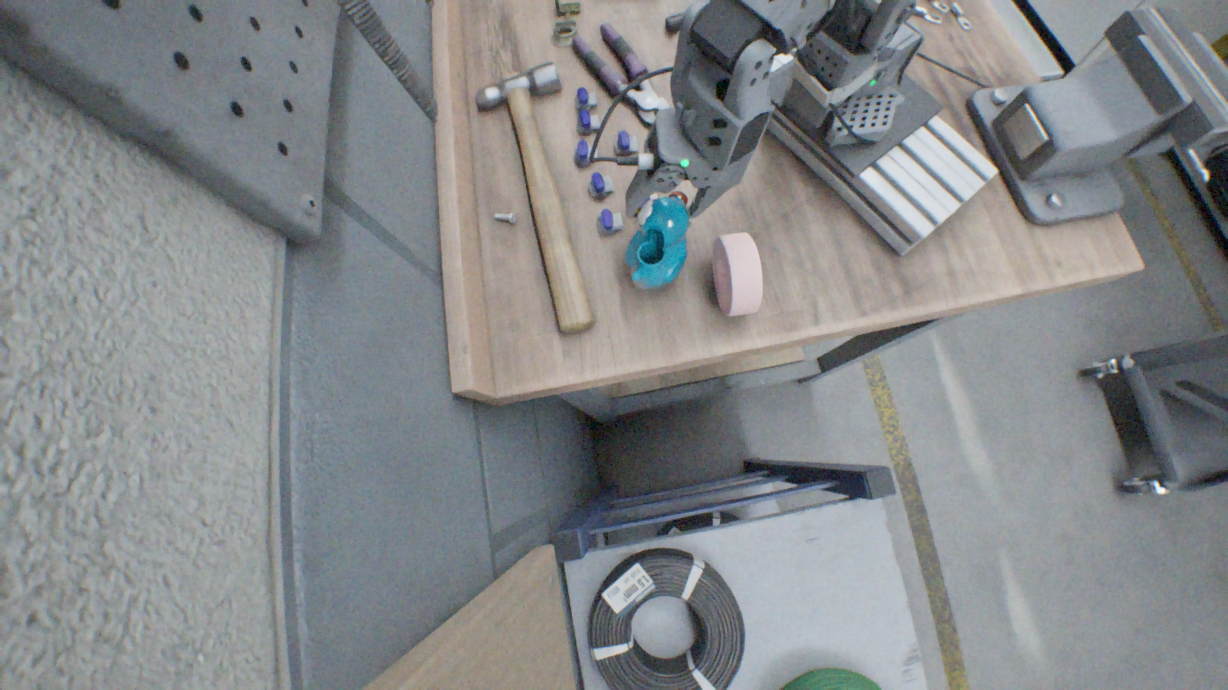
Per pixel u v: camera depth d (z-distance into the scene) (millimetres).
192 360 133
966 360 1232
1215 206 1217
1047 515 1101
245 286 161
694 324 398
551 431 702
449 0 470
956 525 1120
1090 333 1218
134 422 111
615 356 396
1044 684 990
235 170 147
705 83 240
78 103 102
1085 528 1080
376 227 277
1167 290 1228
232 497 138
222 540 131
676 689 481
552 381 394
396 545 229
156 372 120
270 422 164
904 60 349
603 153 453
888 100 372
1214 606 986
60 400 93
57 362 93
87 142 106
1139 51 308
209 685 113
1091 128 341
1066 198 387
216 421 138
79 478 94
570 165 452
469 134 463
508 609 302
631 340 399
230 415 144
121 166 116
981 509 1124
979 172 376
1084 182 391
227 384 146
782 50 218
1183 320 1198
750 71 209
